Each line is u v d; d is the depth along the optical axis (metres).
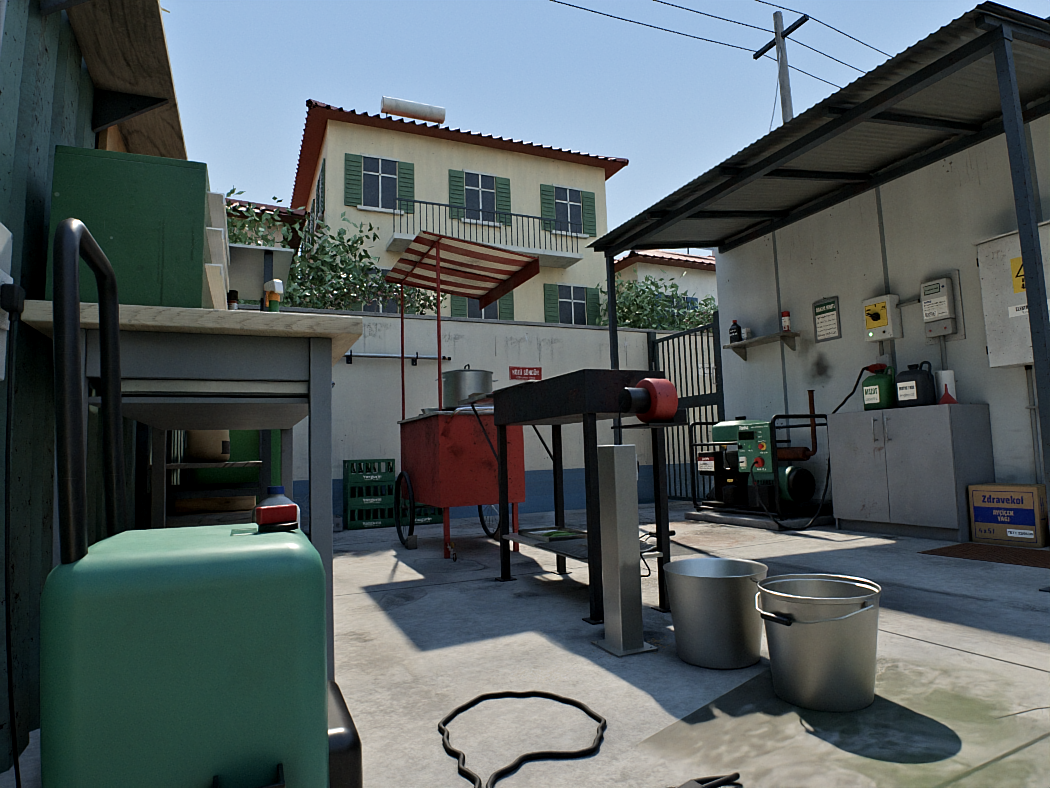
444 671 1.734
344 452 5.546
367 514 5.503
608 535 1.919
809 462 4.948
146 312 1.136
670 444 7.019
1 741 1.048
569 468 6.462
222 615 0.609
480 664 1.784
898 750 1.173
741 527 4.559
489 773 1.162
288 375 1.285
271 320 1.227
